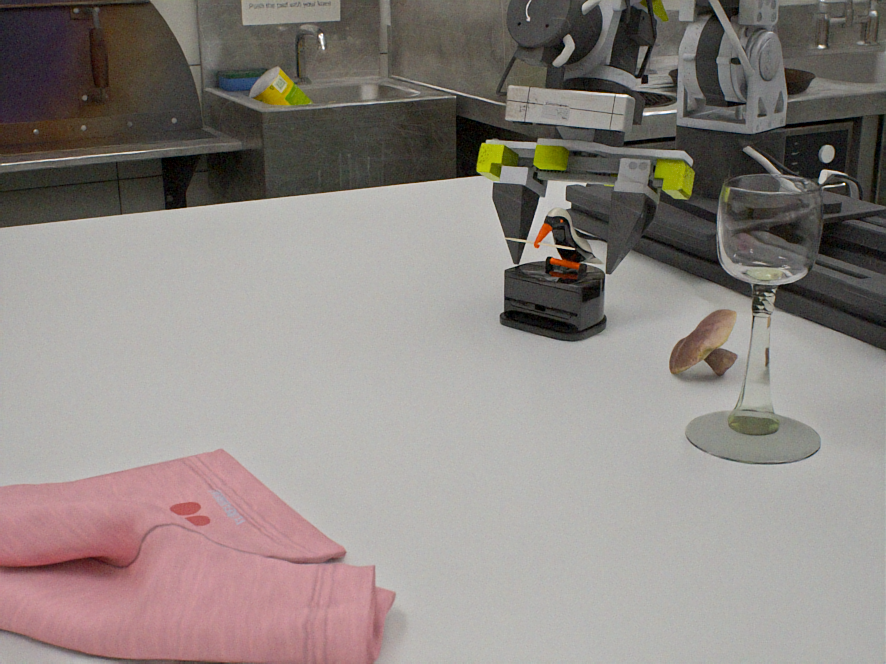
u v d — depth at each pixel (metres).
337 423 0.776
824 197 1.121
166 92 2.288
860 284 0.893
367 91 2.435
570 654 0.534
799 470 0.707
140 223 1.280
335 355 0.895
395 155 2.236
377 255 1.155
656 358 0.885
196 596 0.530
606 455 0.728
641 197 0.913
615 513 0.658
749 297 1.022
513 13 0.914
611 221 0.926
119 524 0.564
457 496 0.678
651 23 0.954
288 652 0.517
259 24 2.383
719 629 0.551
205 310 0.998
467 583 0.590
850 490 0.682
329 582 0.549
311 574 0.556
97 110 2.239
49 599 0.548
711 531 0.638
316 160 2.168
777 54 1.097
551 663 0.527
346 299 1.024
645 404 0.803
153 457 0.729
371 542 0.629
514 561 0.610
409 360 0.884
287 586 0.547
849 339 0.921
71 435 0.761
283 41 2.414
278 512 0.651
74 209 2.333
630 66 0.953
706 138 1.109
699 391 0.824
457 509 0.664
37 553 0.573
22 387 0.839
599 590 0.584
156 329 0.954
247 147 2.191
